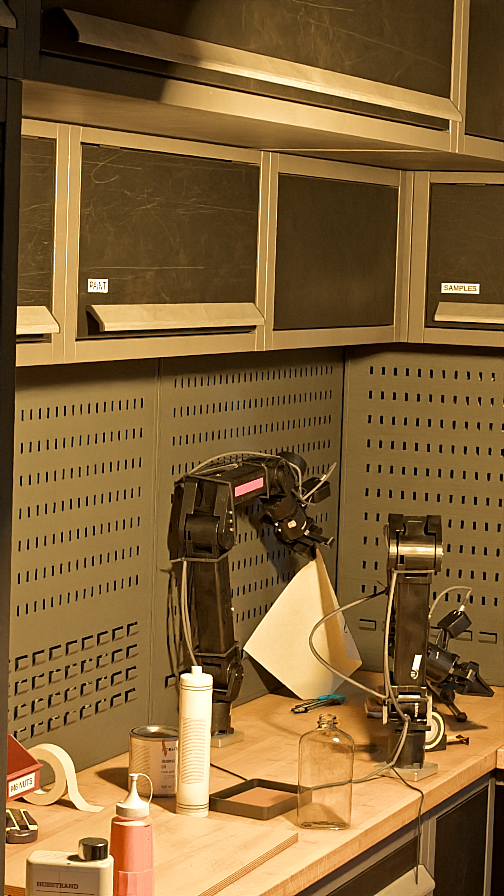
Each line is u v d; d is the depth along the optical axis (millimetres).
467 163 3790
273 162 3572
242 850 3030
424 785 3502
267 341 3599
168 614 3950
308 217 3723
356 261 3936
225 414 3927
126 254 3131
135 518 3633
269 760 3642
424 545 3473
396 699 3548
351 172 3884
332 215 3819
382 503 4413
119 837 2677
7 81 2184
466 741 3801
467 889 3733
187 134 3175
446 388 4338
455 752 3745
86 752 3531
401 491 4395
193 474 3734
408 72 3210
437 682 3787
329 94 2943
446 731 3910
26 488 3299
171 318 3221
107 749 3597
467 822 3706
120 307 3103
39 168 2891
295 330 3704
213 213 3383
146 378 3635
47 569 3374
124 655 3618
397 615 3514
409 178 4133
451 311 4095
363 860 3259
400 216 4120
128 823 2676
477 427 4400
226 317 3392
